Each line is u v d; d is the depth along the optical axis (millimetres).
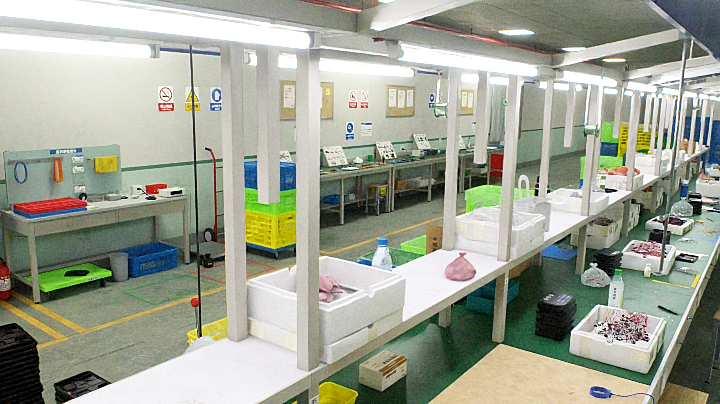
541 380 2042
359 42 1558
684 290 3043
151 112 5979
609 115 19322
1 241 4926
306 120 1243
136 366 3631
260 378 1309
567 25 10173
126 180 5840
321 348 1388
